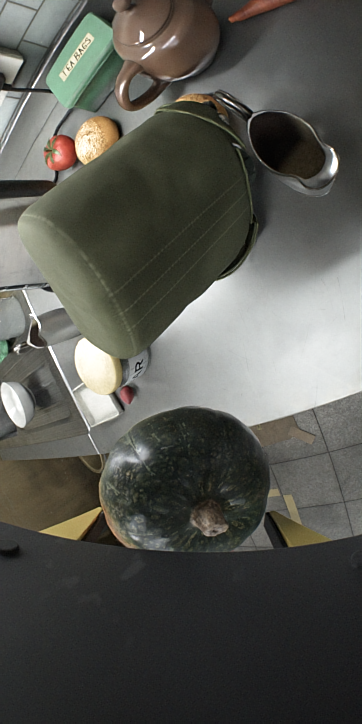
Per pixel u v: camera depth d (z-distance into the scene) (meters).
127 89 0.256
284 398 0.294
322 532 0.997
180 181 0.176
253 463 0.093
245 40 0.214
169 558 0.056
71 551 0.060
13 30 0.277
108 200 0.158
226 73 0.244
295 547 0.051
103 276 0.158
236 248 0.239
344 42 0.148
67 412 0.635
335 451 0.943
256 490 0.090
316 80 0.185
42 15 0.271
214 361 0.351
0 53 0.281
